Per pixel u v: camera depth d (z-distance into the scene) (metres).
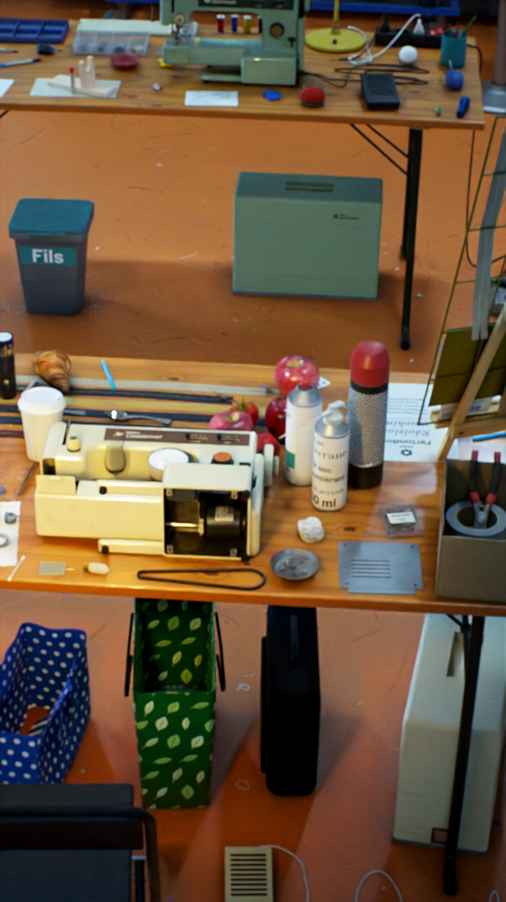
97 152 6.632
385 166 6.573
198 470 3.238
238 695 4.112
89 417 3.672
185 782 3.751
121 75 5.251
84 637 3.922
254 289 5.710
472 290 5.777
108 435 3.415
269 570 3.252
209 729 3.664
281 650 3.797
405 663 4.218
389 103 5.051
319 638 4.290
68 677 3.807
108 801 3.177
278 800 3.828
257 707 4.079
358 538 3.339
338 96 5.142
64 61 5.341
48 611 4.355
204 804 3.792
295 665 3.757
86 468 3.384
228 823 3.767
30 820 2.712
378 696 4.117
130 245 5.997
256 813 3.794
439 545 3.154
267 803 3.820
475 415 3.514
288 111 5.040
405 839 3.718
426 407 3.728
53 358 3.765
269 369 3.845
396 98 5.062
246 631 4.307
